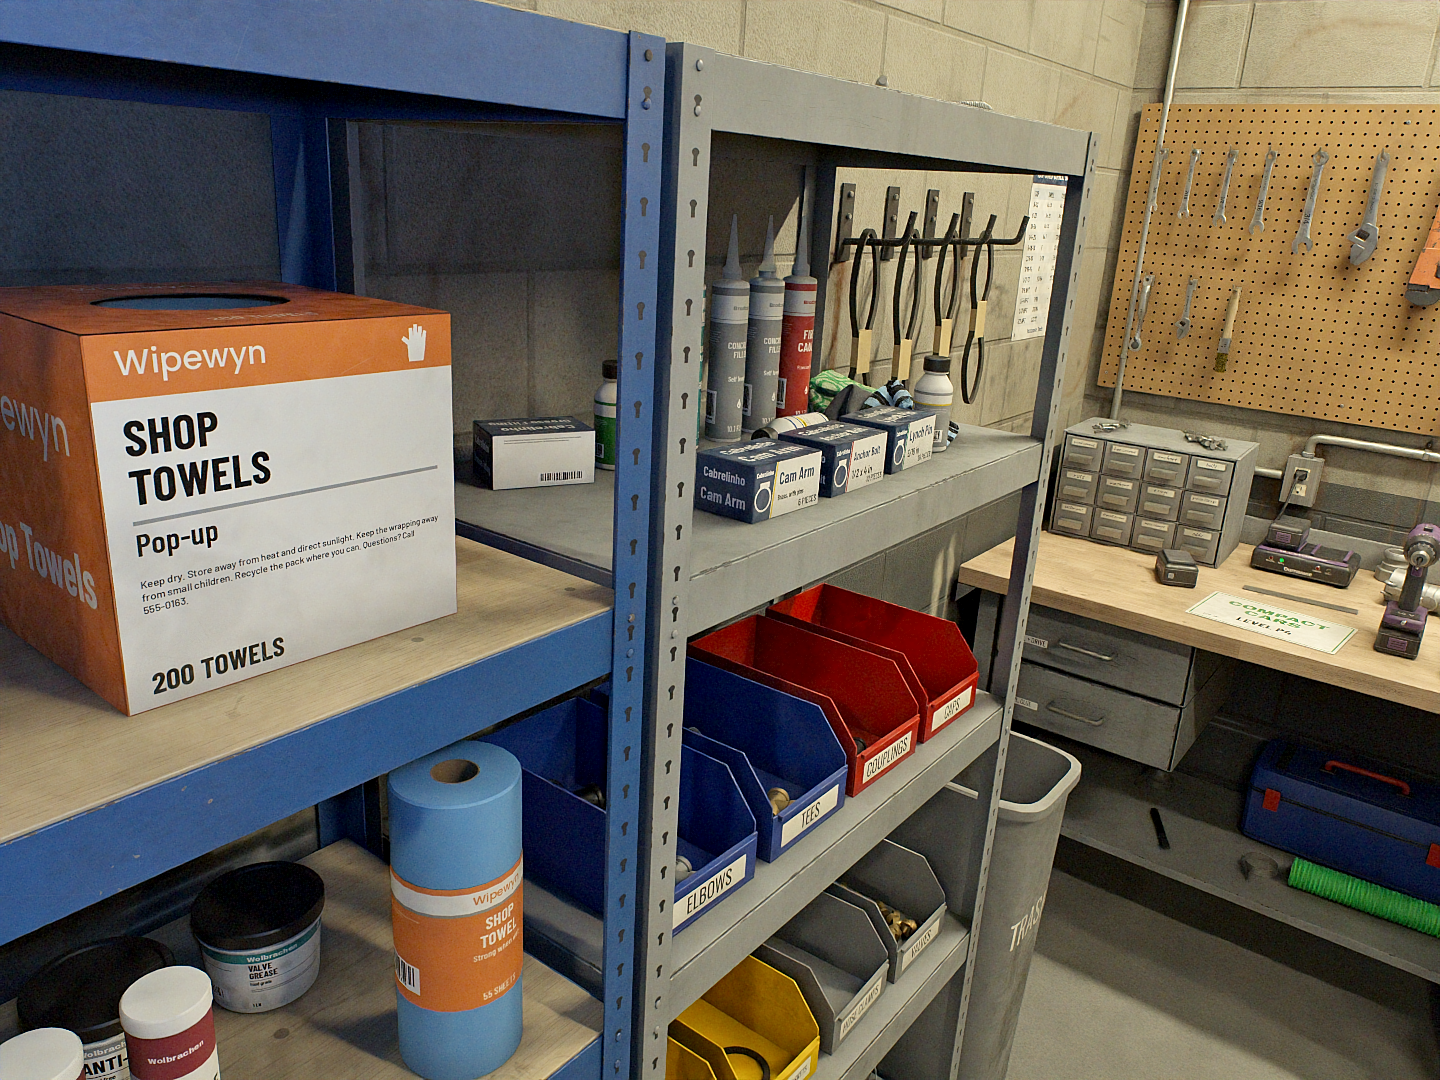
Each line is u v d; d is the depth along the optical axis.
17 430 0.684
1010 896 1.900
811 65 1.697
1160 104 2.787
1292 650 2.193
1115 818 2.848
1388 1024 2.460
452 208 1.221
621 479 0.850
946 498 1.363
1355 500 2.729
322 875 1.221
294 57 0.567
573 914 1.180
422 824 0.872
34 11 0.471
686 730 1.325
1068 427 3.049
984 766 1.814
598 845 1.159
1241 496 2.728
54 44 0.480
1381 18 2.487
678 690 0.980
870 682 1.588
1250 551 2.830
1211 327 2.827
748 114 0.876
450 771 0.938
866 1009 1.657
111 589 0.641
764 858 1.292
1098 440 2.767
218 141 0.998
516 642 0.807
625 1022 1.038
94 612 0.665
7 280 0.889
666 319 0.859
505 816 0.900
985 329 2.449
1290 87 2.624
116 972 0.928
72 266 0.925
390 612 0.802
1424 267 2.476
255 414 0.684
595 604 0.887
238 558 0.698
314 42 0.574
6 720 0.655
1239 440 2.806
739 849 1.207
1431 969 2.337
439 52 0.635
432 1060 0.945
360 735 0.705
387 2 0.602
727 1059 1.408
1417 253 2.522
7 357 0.669
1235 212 2.735
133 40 0.504
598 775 1.397
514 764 0.934
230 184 1.016
